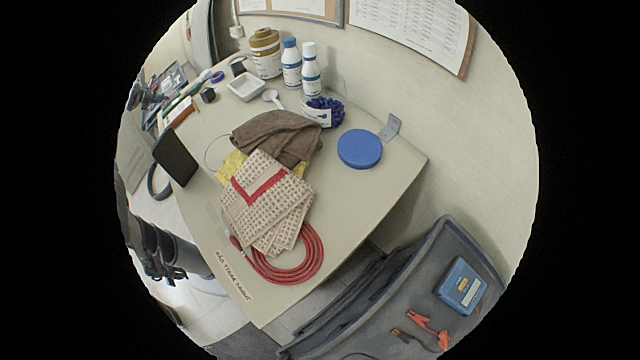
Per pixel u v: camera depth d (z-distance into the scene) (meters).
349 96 0.478
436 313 0.265
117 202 0.091
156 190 1.297
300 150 0.365
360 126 0.443
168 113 0.495
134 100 0.235
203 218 0.341
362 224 0.339
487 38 0.114
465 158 0.320
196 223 0.335
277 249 0.310
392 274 0.584
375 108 0.440
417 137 0.397
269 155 0.348
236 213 0.326
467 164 0.323
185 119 0.485
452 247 0.334
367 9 0.240
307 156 0.367
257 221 0.314
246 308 0.262
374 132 0.435
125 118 0.742
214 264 0.298
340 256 0.313
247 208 0.322
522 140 0.168
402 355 0.218
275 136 0.364
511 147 0.204
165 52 1.807
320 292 0.998
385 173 0.386
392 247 0.902
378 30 0.263
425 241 0.331
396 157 0.403
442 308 0.268
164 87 0.684
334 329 0.503
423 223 0.576
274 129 0.361
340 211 0.351
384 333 0.259
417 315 0.261
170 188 1.259
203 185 0.376
